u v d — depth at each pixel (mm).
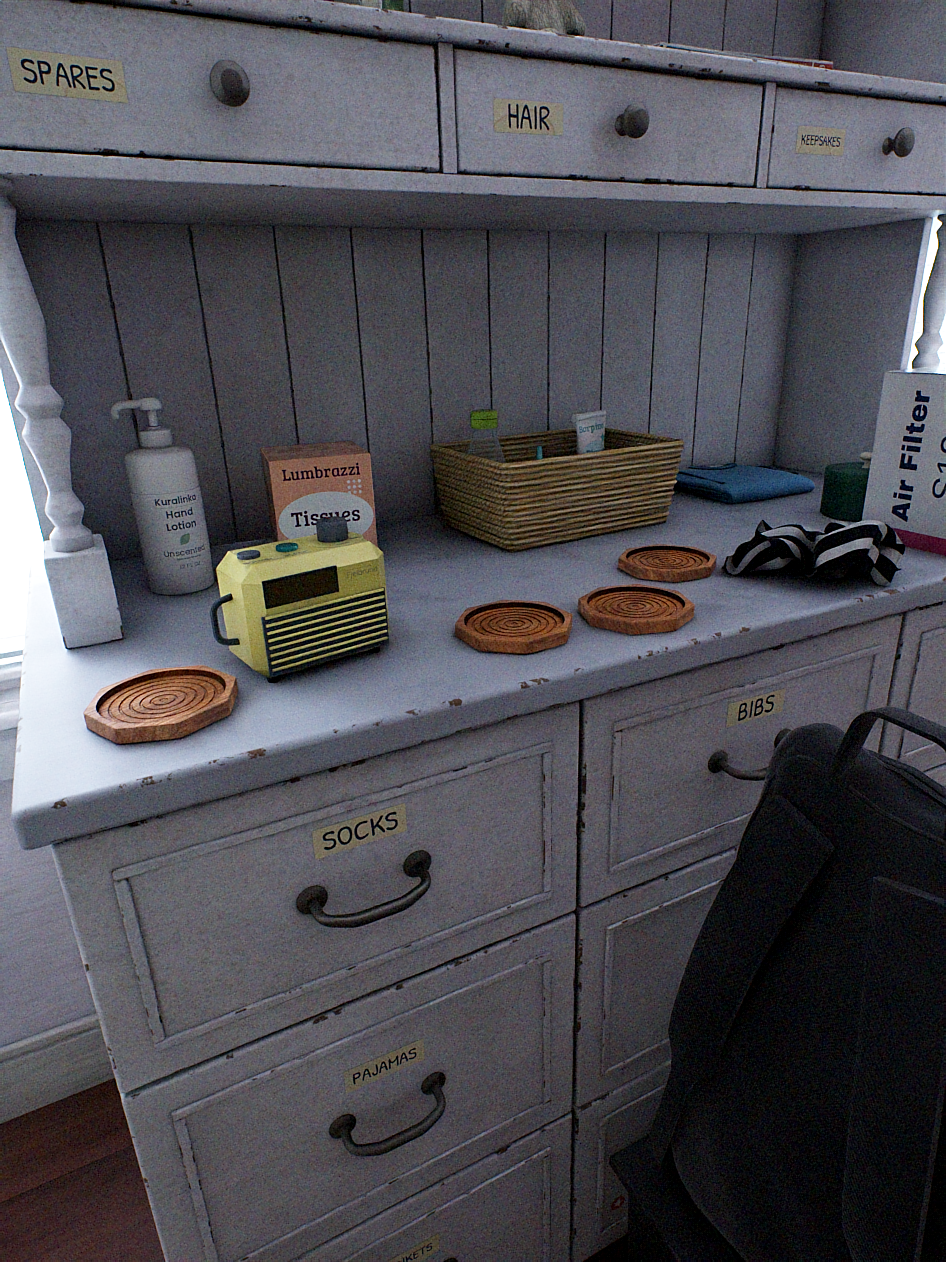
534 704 628
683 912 833
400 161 703
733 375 1321
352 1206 741
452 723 598
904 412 896
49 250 847
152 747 541
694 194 846
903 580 818
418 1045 715
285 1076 656
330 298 991
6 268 614
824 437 1321
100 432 924
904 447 904
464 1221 832
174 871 550
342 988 654
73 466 922
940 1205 535
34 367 643
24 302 625
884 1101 524
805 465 1367
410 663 660
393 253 1008
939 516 886
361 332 1022
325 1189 721
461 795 645
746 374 1332
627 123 762
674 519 1086
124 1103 594
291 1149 686
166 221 867
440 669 647
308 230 955
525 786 674
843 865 568
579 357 1178
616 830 740
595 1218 948
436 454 1040
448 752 625
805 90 869
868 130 924
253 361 974
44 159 590
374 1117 720
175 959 573
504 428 1159
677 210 913
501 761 649
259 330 966
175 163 628
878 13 1111
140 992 569
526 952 742
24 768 521
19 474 1016
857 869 557
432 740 616
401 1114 735
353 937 641
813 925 598
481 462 942
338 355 1018
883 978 523
